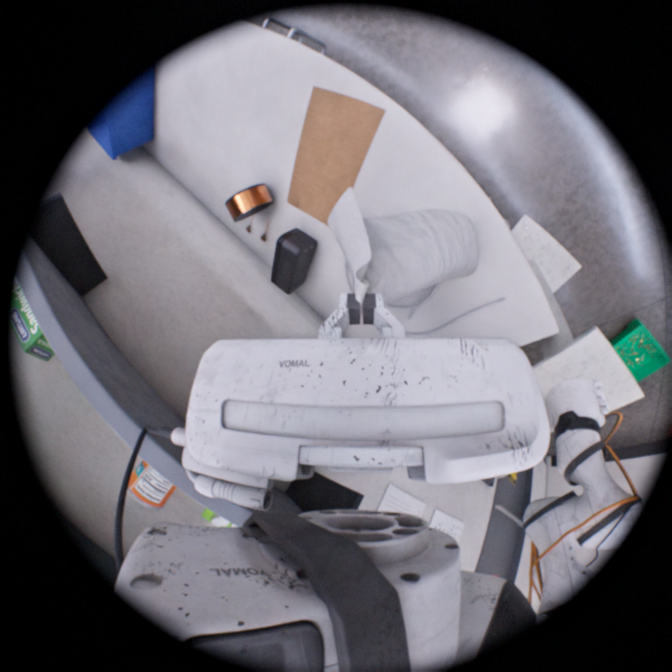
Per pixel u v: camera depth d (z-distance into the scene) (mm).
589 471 223
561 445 317
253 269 541
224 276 487
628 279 545
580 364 332
